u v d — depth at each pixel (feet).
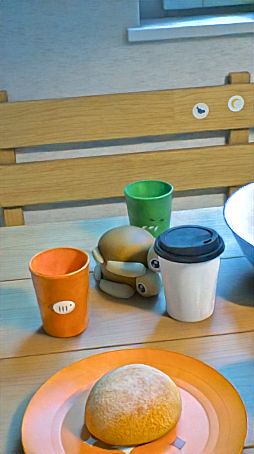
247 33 4.730
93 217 5.208
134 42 4.666
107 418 1.908
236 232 2.633
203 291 2.487
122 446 1.948
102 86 4.773
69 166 4.824
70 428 2.029
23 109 4.607
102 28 4.600
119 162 4.855
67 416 2.079
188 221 3.379
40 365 2.355
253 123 4.845
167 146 5.026
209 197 5.249
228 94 4.729
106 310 2.660
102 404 1.930
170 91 4.674
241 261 2.968
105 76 4.745
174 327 2.526
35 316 2.647
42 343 2.476
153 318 2.589
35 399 2.105
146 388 1.958
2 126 4.641
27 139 4.702
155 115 4.734
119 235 2.765
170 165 4.911
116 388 1.954
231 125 4.832
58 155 4.957
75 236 3.290
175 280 2.468
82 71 4.711
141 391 1.947
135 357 2.291
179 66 4.775
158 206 2.978
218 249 2.433
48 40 4.593
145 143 4.995
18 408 2.154
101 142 4.952
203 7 4.954
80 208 5.162
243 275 2.854
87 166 4.840
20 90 4.718
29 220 5.156
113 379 1.992
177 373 2.223
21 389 2.240
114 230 2.819
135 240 2.732
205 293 2.497
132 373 2.010
